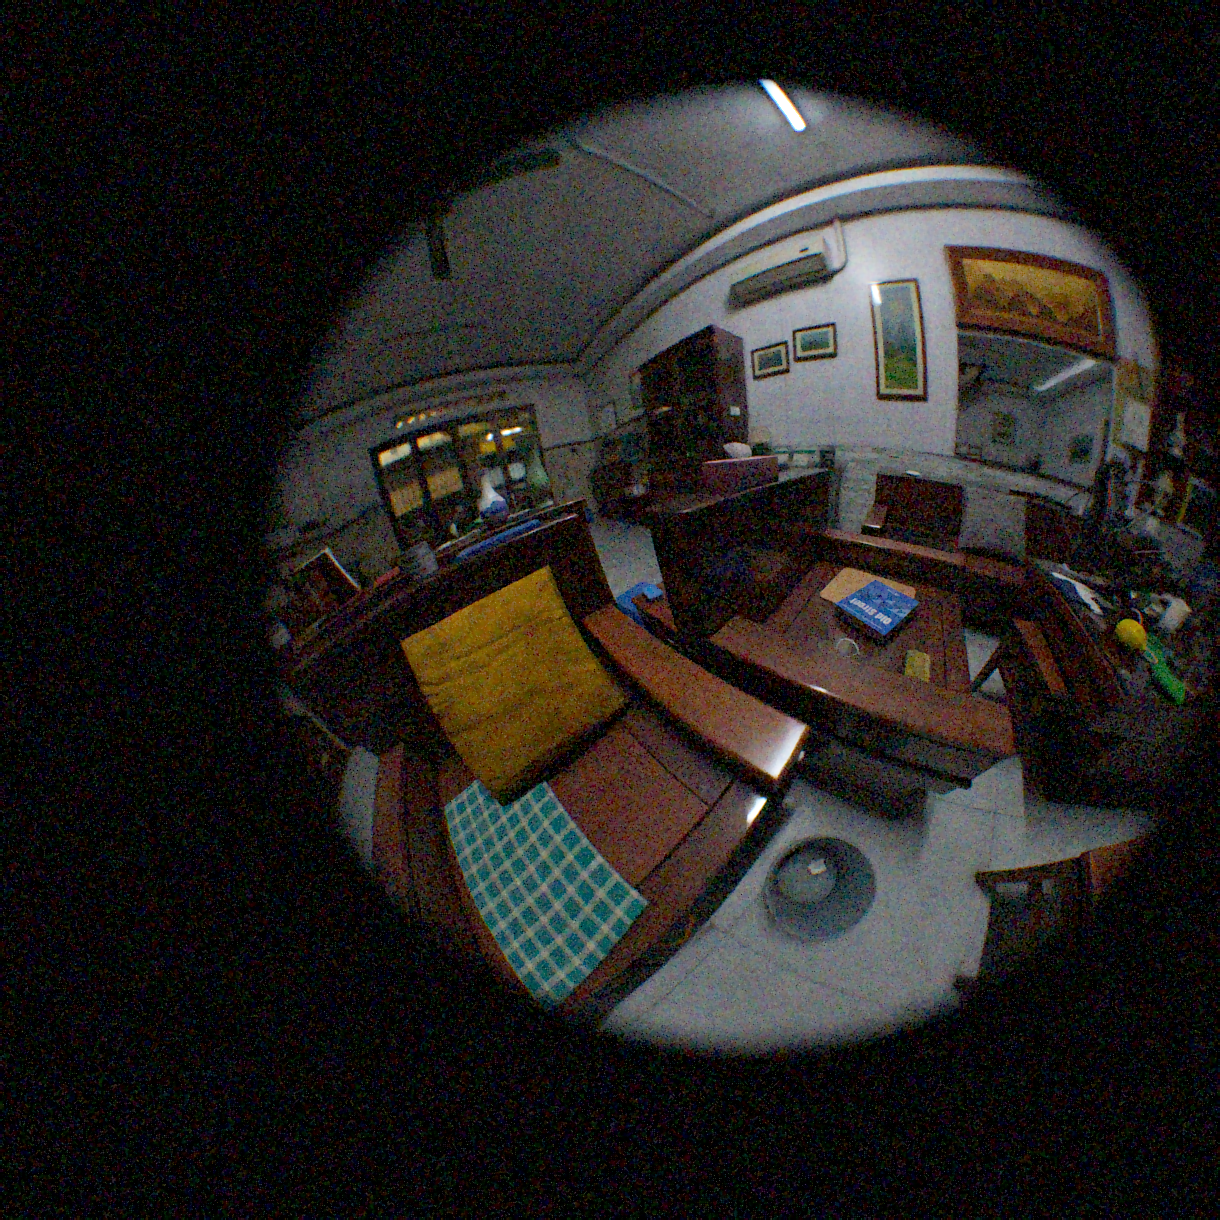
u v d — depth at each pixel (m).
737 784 0.312
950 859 0.238
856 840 0.375
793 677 0.382
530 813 0.200
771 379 1.612
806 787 0.544
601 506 3.772
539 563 0.432
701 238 0.909
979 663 0.799
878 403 1.289
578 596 0.532
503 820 0.167
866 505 1.685
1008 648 0.547
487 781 0.179
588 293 1.268
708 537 0.419
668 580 0.473
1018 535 0.791
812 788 0.538
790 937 0.168
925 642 0.543
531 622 0.332
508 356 1.672
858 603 0.665
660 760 0.348
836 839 0.286
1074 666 0.257
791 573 0.792
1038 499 0.808
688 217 0.653
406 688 0.168
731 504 0.443
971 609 1.010
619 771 0.320
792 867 0.337
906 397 1.151
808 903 0.242
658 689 0.371
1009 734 0.195
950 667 0.454
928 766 0.278
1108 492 0.223
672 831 0.237
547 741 0.276
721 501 0.419
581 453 3.570
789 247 0.791
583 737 0.339
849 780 0.459
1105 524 0.231
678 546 0.398
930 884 0.201
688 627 0.517
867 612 0.625
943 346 0.842
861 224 0.544
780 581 0.729
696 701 0.350
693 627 0.500
